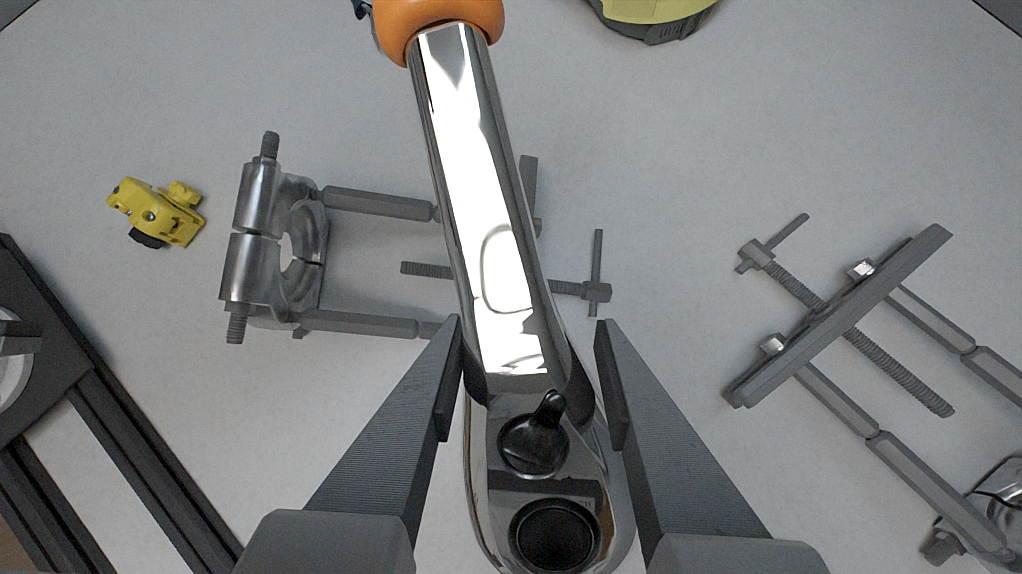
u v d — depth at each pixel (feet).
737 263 1.429
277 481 1.409
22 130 1.639
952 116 1.460
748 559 0.170
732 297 1.415
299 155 1.565
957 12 1.510
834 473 1.325
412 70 0.266
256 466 1.419
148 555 1.398
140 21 1.678
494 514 0.305
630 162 1.496
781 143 1.478
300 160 1.562
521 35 1.585
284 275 1.222
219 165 1.576
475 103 0.263
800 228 1.434
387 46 0.264
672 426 0.237
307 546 0.176
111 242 1.556
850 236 1.422
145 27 1.673
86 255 1.554
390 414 0.247
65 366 1.377
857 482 1.319
